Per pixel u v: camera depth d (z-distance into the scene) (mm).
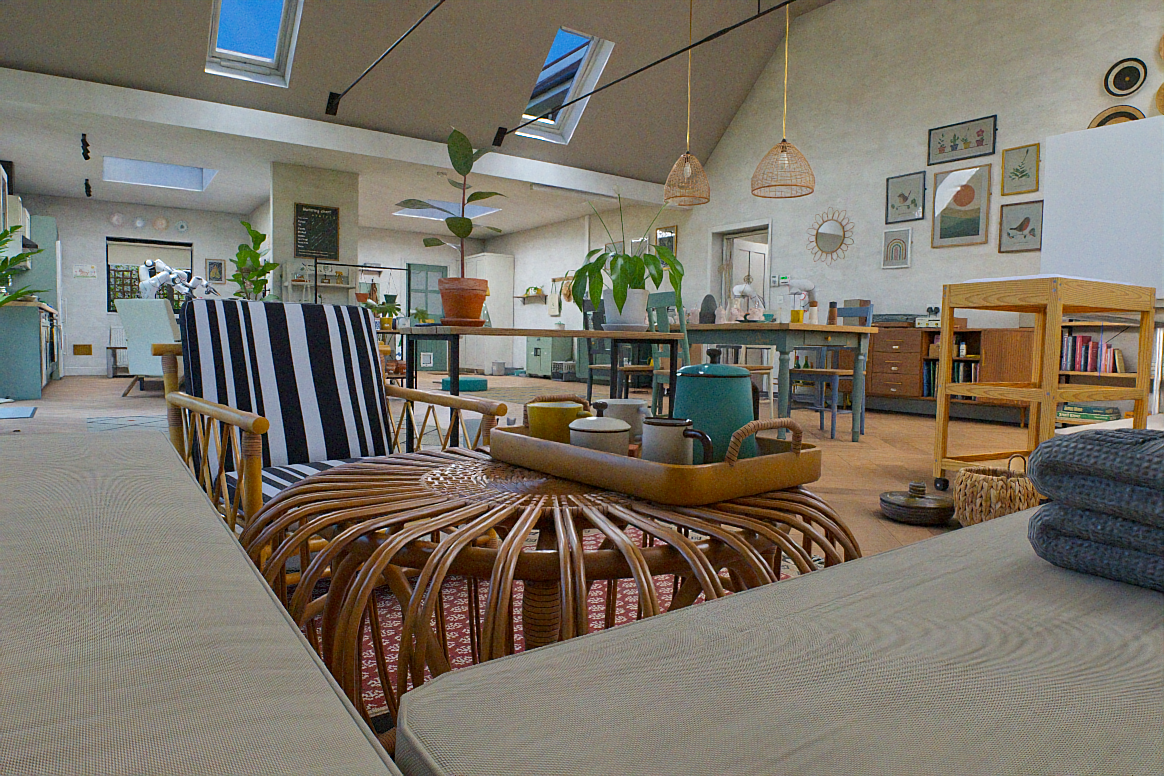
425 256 13277
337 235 8385
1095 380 5473
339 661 532
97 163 8011
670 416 2786
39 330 6664
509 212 10956
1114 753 274
